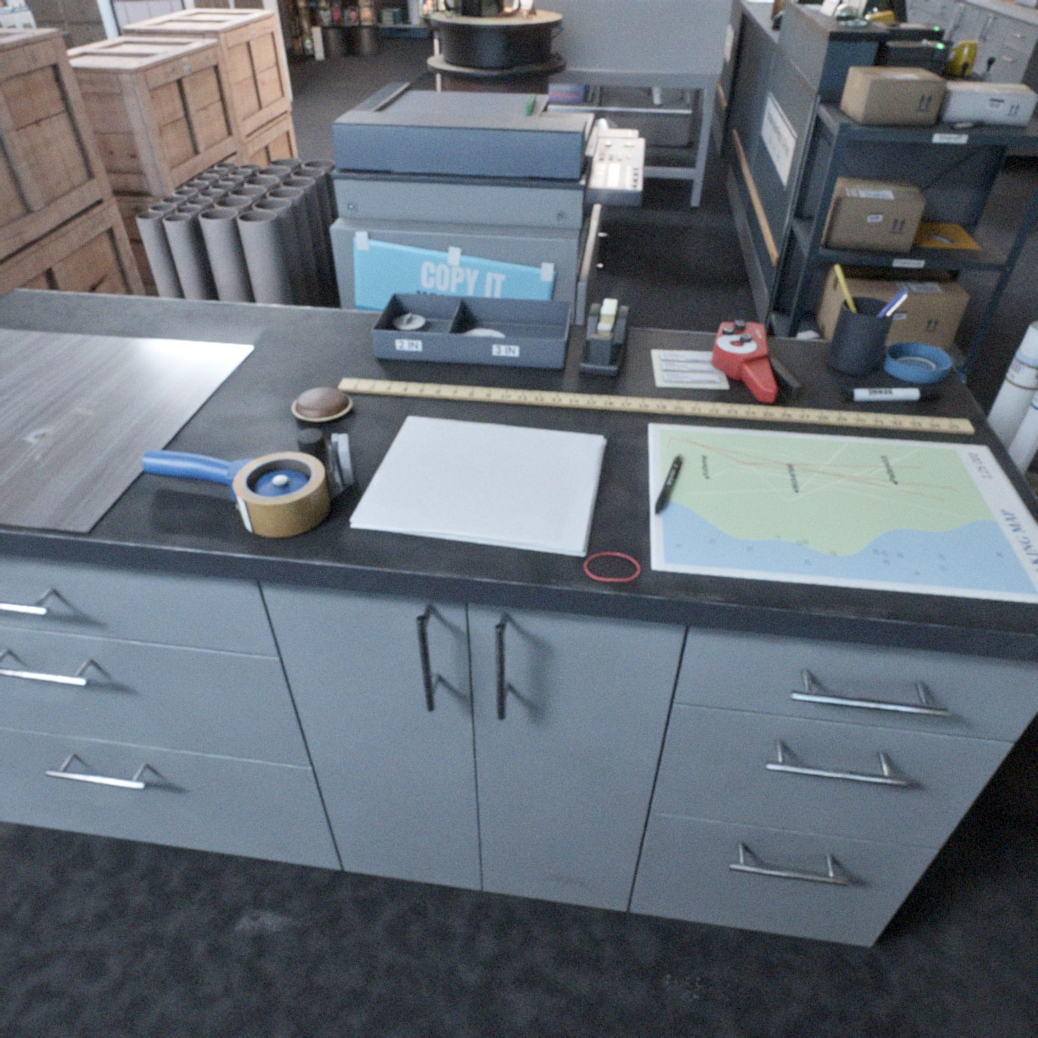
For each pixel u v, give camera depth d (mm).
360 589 867
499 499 928
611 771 1078
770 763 952
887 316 1136
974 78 2957
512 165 1610
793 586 824
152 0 5300
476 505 918
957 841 1548
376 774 1171
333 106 6984
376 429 1065
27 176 2538
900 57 2692
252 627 989
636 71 4271
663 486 947
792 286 3194
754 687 925
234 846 1395
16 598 1020
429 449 1010
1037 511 927
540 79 3867
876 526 903
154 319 1341
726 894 1252
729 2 4007
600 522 908
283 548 870
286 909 1440
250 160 4229
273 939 1398
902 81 2385
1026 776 1663
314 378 1178
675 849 1186
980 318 3483
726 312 3526
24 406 1105
